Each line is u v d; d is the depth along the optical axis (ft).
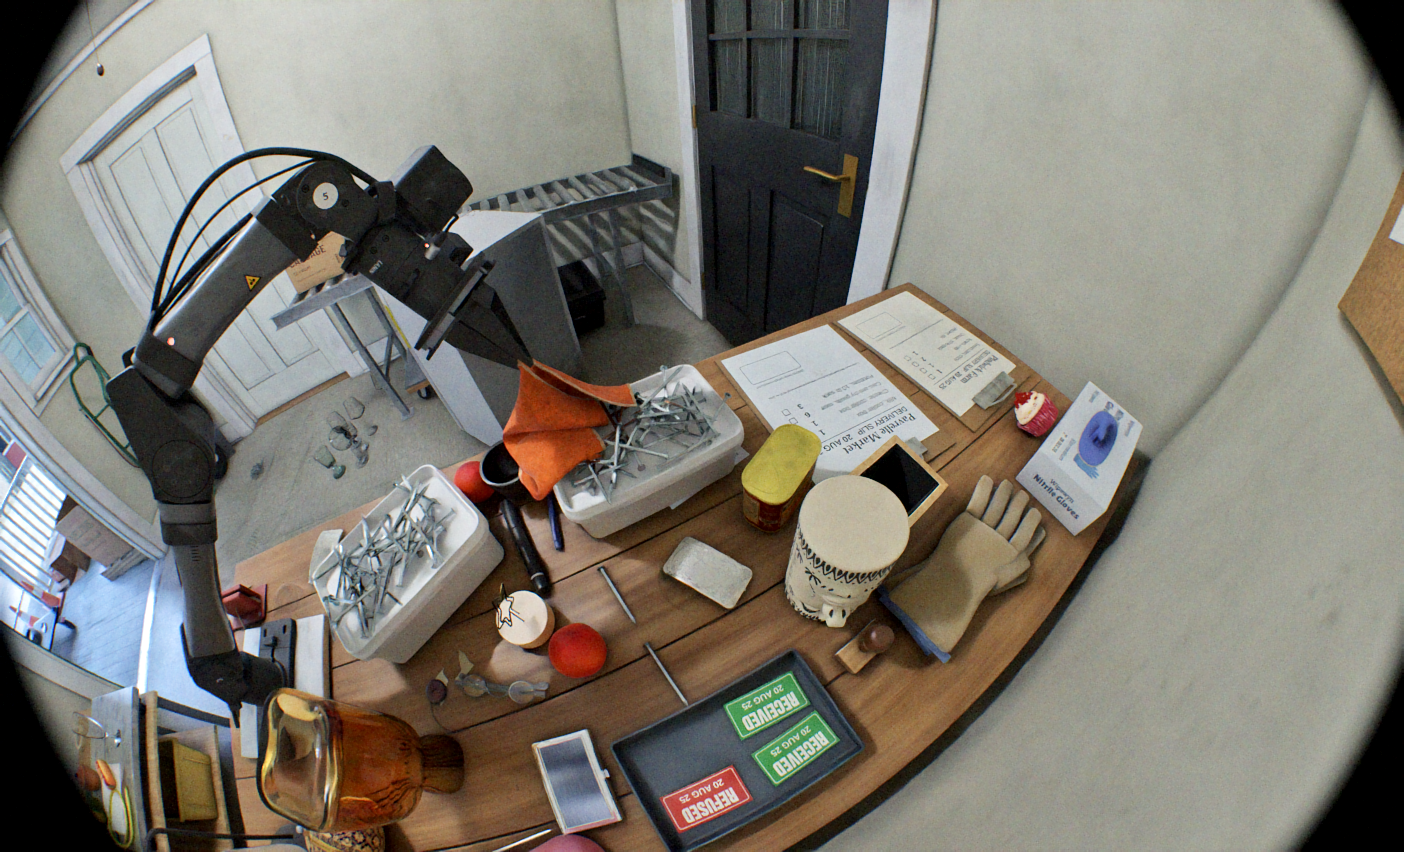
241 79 2.453
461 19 3.962
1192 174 0.941
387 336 6.586
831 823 0.933
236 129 2.845
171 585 3.013
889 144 2.510
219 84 2.213
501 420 4.435
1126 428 1.435
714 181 5.049
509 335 1.212
